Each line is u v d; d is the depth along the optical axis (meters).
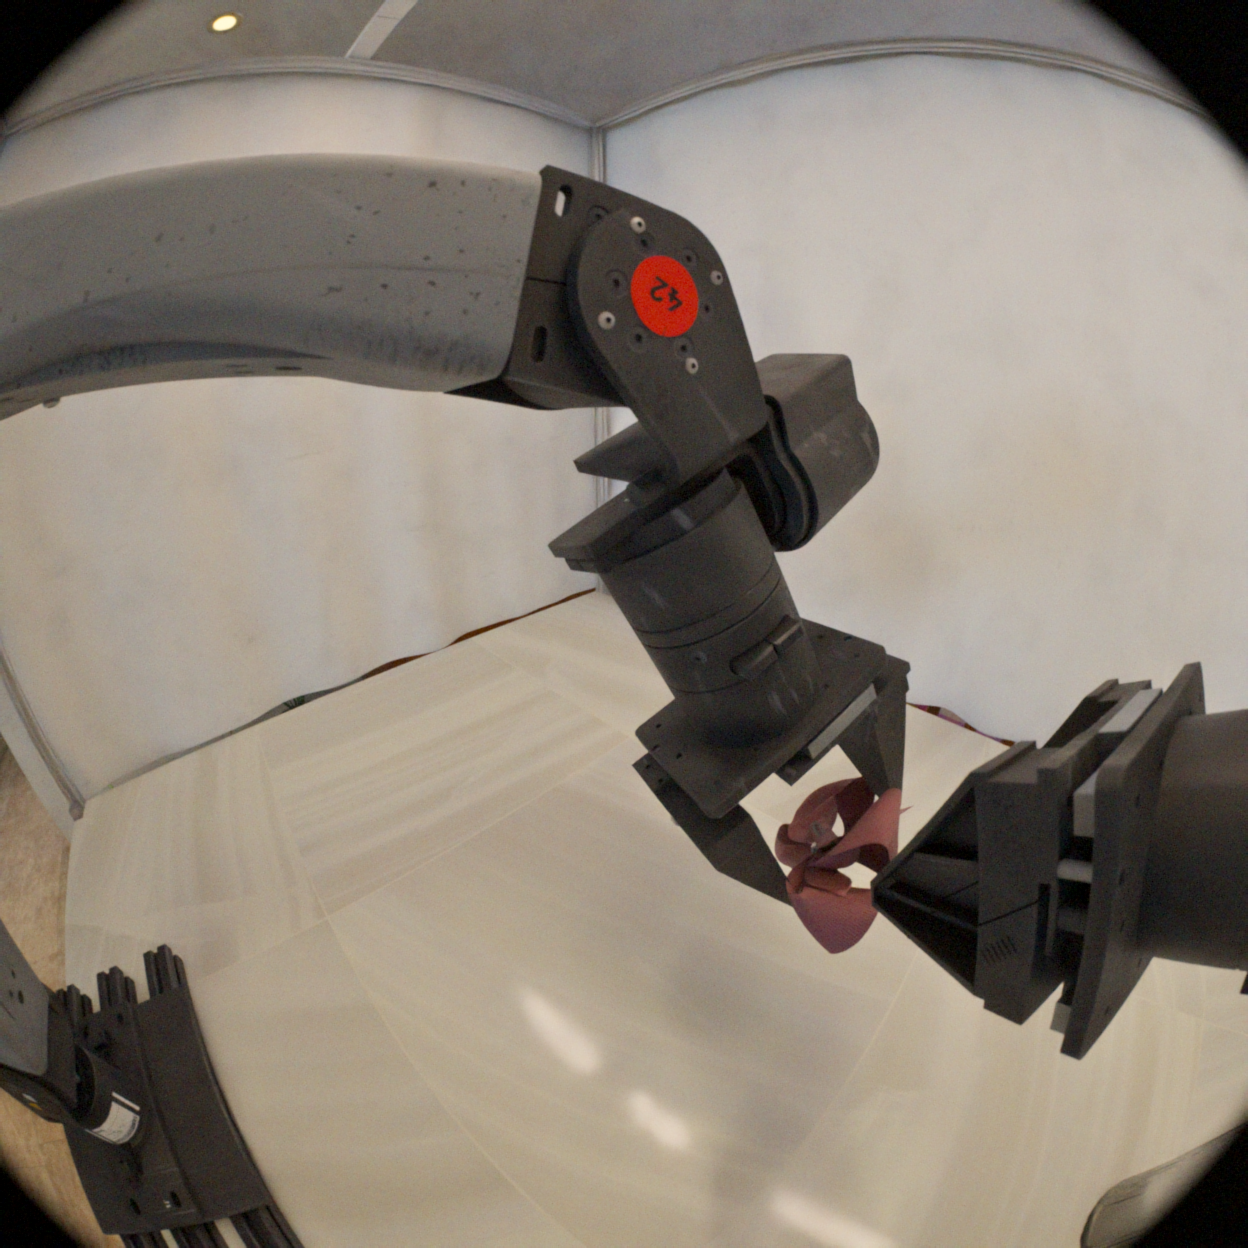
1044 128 0.160
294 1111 0.177
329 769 0.509
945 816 0.100
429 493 0.683
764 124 0.413
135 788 0.429
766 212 0.496
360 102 0.331
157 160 0.192
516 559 0.846
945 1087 0.183
